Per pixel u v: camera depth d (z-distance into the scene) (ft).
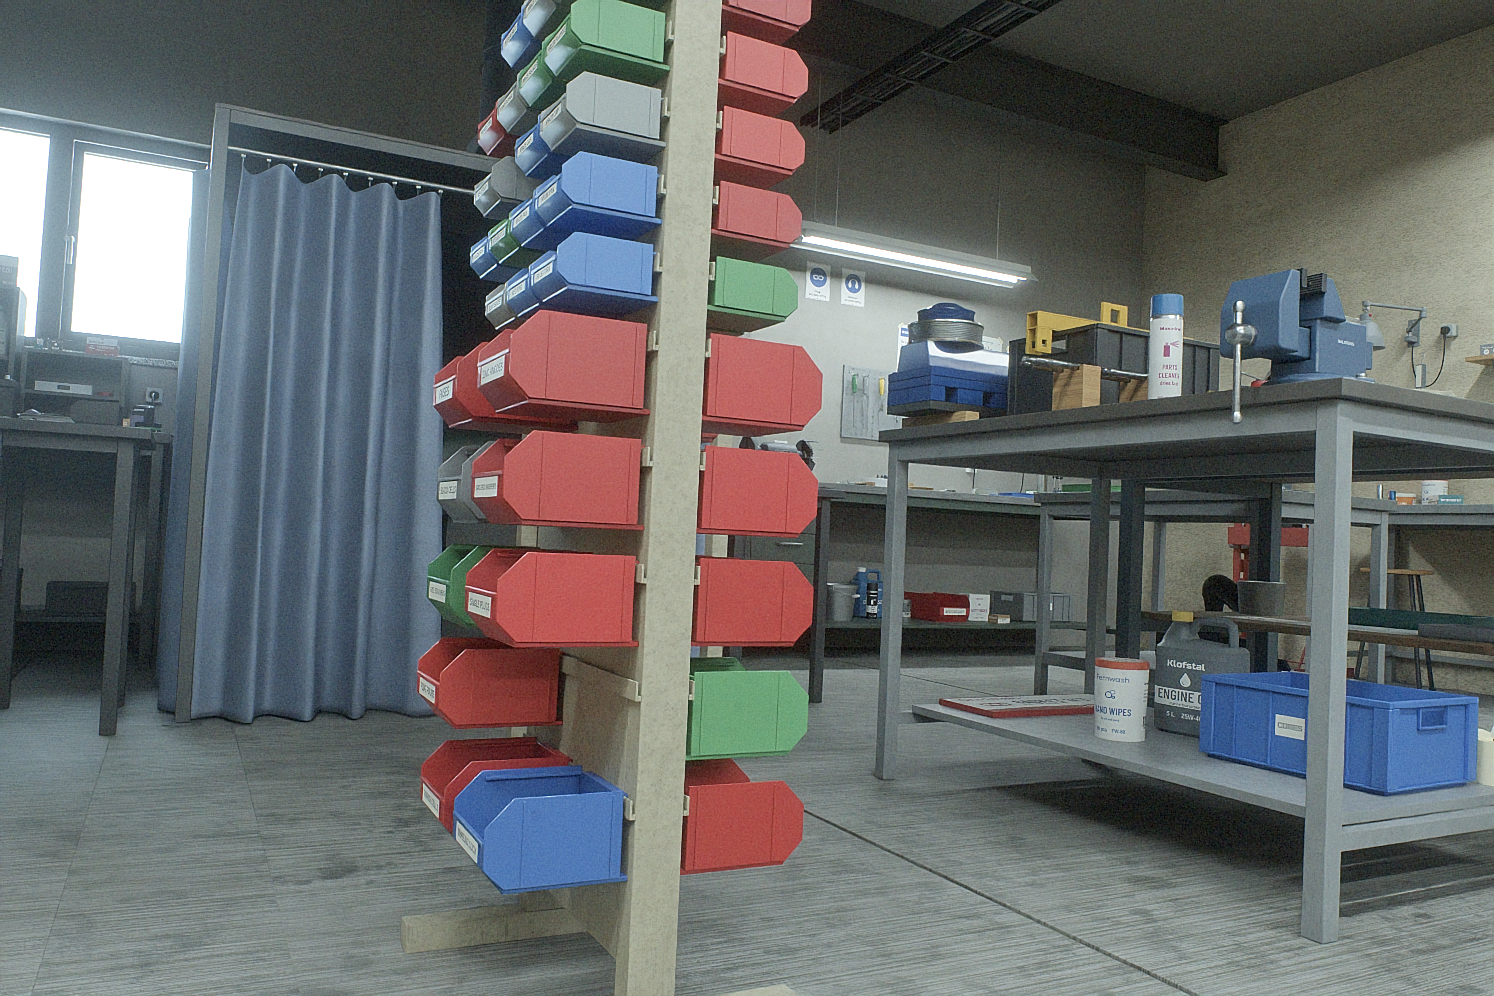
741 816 4.346
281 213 10.435
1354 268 20.089
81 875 5.811
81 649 15.100
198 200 10.672
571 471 4.040
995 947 5.414
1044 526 14.993
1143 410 6.837
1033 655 20.935
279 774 8.352
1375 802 6.235
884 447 21.345
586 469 4.066
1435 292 18.732
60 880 5.714
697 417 4.239
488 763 4.541
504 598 3.918
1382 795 6.420
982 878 6.550
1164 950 5.468
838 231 19.031
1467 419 6.321
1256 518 12.036
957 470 22.161
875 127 21.341
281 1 16.388
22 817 6.834
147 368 15.517
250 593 10.264
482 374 4.289
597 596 4.080
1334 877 5.685
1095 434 7.294
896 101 21.581
